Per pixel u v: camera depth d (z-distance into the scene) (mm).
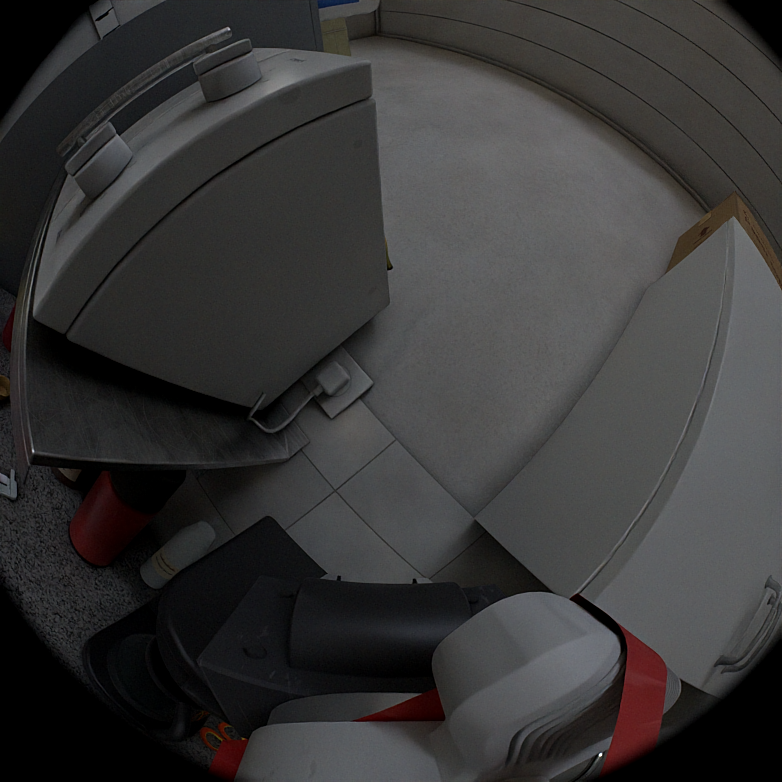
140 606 178
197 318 185
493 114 726
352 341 472
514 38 754
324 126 142
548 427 434
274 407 422
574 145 699
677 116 526
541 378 459
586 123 778
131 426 134
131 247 105
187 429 205
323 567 351
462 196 580
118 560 211
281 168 148
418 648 51
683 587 97
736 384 149
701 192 666
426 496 393
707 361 178
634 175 683
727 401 144
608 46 502
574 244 552
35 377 61
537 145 675
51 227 83
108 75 127
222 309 202
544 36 654
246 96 103
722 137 412
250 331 250
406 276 511
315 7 287
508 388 453
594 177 646
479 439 428
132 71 163
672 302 342
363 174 203
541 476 335
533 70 858
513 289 509
